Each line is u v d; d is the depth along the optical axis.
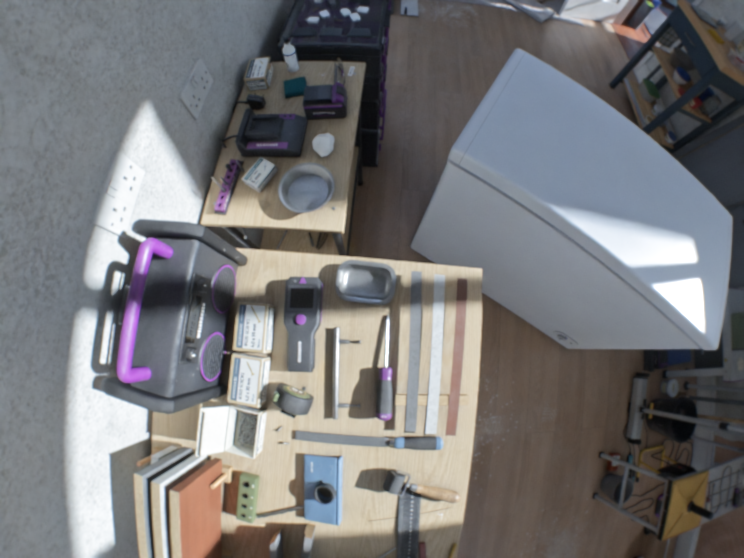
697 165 1.387
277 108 0.789
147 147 0.494
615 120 0.739
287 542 0.497
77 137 0.326
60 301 0.336
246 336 0.538
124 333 0.338
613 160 0.705
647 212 0.675
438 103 1.721
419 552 0.493
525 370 1.410
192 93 0.589
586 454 1.316
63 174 0.316
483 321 1.457
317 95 0.712
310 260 0.617
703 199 0.699
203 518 0.419
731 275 1.188
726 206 1.203
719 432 1.146
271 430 0.547
